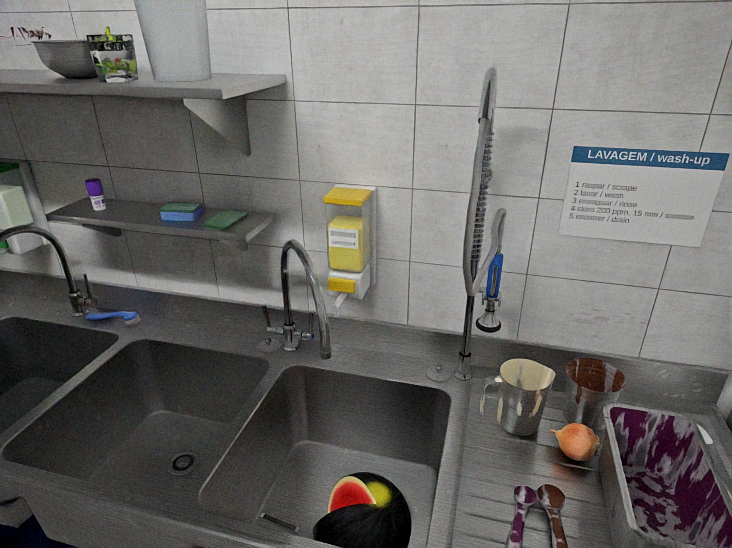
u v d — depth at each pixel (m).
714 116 0.989
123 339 1.517
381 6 1.062
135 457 1.462
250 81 1.038
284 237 1.384
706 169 1.031
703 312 1.165
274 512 1.294
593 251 1.171
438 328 1.380
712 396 1.236
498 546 0.916
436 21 1.047
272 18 1.133
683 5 0.925
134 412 1.551
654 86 0.994
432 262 1.296
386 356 1.431
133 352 1.522
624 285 1.187
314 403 1.447
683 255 1.121
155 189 1.429
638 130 1.035
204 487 1.036
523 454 1.107
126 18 1.227
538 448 1.126
